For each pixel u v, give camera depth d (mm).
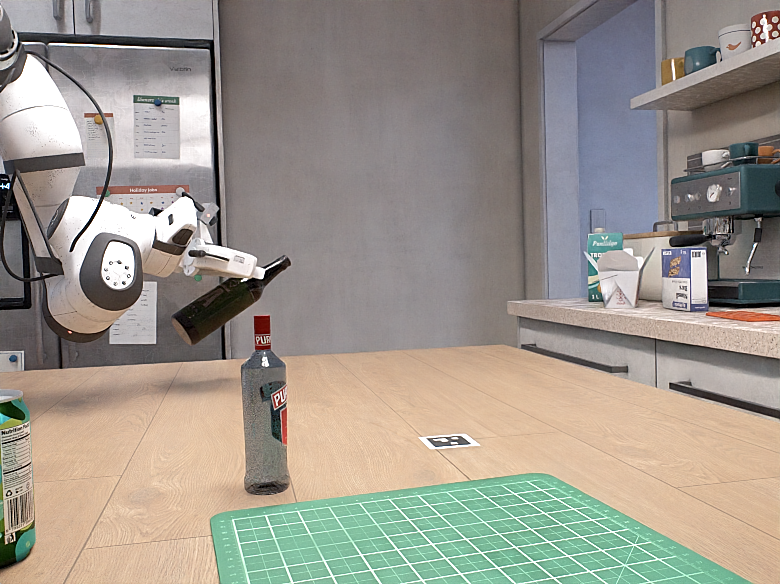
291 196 3254
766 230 1674
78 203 1012
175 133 2431
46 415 1001
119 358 2410
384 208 3353
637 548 481
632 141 3633
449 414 932
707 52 1961
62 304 1020
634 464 684
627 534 505
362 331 3345
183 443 818
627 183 3634
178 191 2419
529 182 3424
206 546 513
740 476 638
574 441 776
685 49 2251
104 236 1006
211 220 1160
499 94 3465
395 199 3363
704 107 2173
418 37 3367
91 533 545
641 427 831
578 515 545
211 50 2703
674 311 1544
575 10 2899
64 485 669
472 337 3469
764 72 1785
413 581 441
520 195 3504
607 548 482
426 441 794
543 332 1949
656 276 1895
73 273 986
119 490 649
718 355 1259
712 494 593
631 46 3617
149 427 906
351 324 3333
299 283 3273
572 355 1791
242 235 3209
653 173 3665
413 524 536
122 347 2412
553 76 3236
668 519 539
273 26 3215
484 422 880
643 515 549
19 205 1058
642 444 756
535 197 3365
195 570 472
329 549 494
